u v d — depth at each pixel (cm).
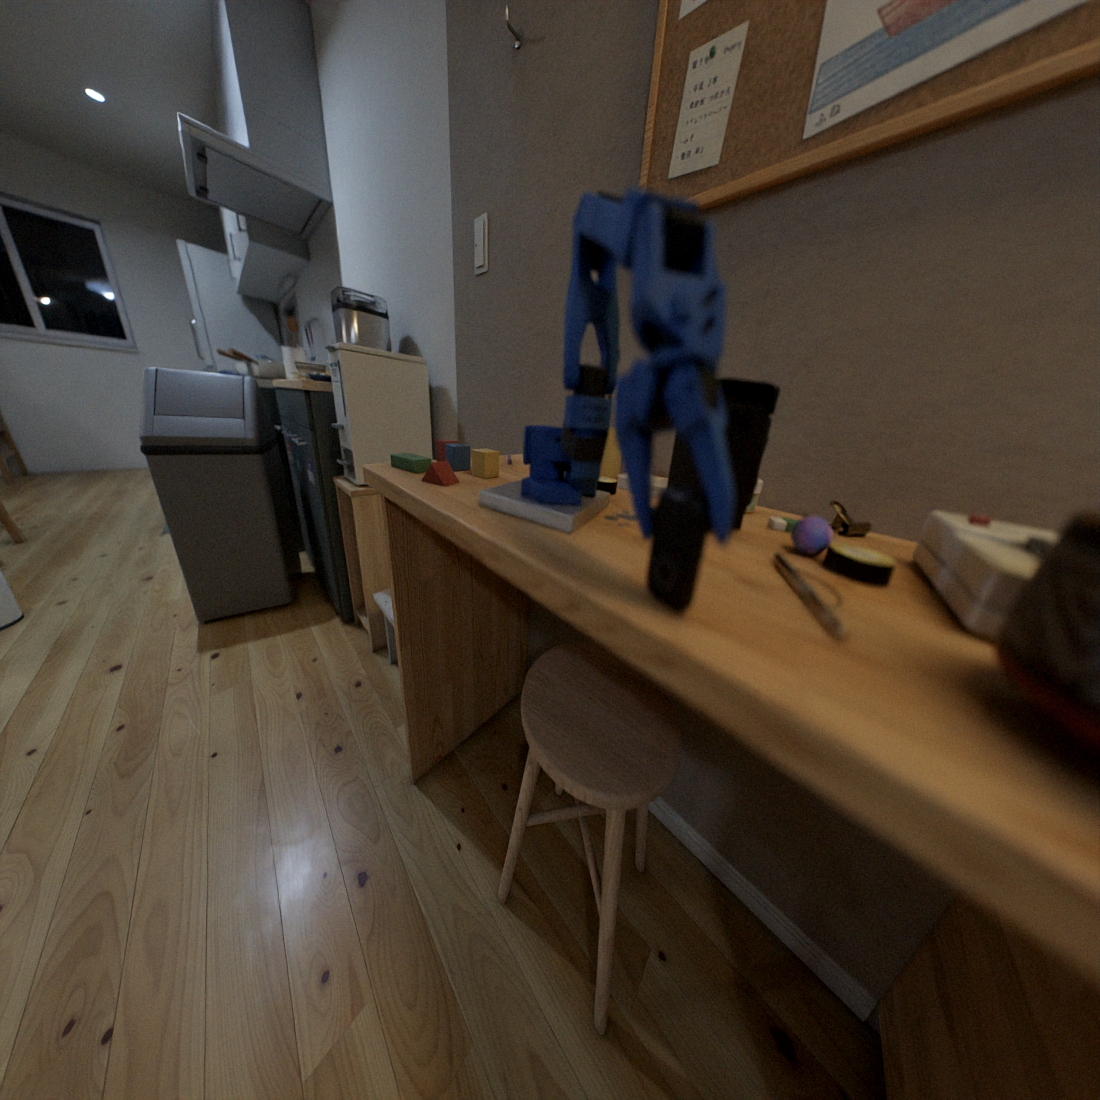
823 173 42.8
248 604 140.3
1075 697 13.0
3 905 60.3
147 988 53.4
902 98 36.6
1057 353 33.1
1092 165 30.3
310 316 251.7
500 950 60.3
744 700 16.6
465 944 60.6
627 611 21.6
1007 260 34.3
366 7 117.0
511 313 89.9
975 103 33.1
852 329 43.3
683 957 61.3
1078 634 13.1
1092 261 31.1
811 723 14.7
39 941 56.9
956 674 18.4
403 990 55.3
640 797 41.8
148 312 328.3
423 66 99.3
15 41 181.5
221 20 143.9
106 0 157.4
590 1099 47.9
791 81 42.6
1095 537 13.3
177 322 343.8
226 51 147.7
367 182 140.8
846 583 28.6
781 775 59.5
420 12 96.0
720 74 47.6
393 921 62.5
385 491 51.9
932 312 38.3
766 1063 51.8
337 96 147.8
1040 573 15.3
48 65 194.2
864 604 25.2
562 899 67.2
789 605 24.1
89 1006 51.5
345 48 134.2
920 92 35.6
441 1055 50.1
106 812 74.3
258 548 136.9
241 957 57.1
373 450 113.3
